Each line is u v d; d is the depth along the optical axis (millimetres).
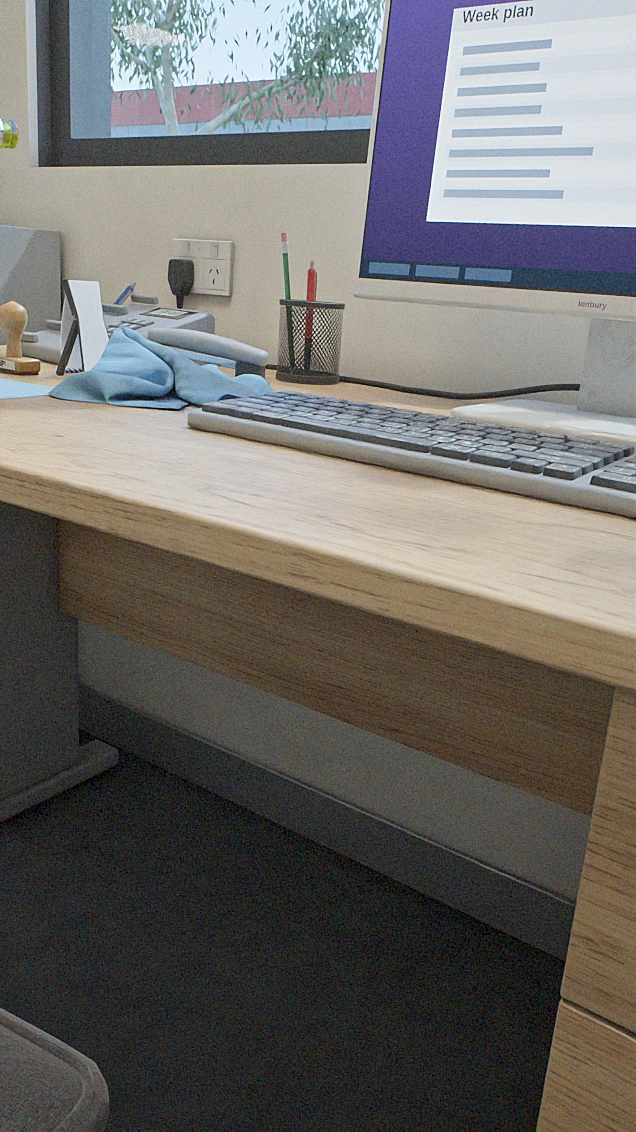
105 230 1468
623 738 391
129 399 867
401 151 938
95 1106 461
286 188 1255
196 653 1285
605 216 832
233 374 1182
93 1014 1095
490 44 871
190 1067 1031
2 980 1136
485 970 1212
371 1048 1075
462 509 541
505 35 861
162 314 1225
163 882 1339
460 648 1034
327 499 541
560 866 1223
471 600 398
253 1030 1088
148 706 1646
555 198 856
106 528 526
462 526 502
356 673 1128
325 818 1439
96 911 1269
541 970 1220
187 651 1295
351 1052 1067
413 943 1252
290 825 1487
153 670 1618
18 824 1452
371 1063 1054
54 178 1511
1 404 803
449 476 617
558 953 1242
